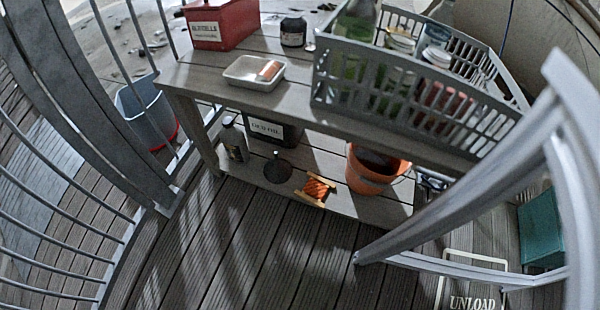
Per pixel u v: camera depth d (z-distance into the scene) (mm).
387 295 623
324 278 668
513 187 150
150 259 651
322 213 812
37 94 200
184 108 548
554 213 490
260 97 413
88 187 793
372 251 515
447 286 617
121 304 514
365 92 329
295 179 793
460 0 849
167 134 962
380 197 757
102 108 401
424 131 370
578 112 55
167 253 677
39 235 232
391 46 365
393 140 361
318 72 367
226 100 416
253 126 817
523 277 405
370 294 629
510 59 914
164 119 903
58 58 219
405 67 266
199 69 477
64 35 217
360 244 740
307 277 669
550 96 91
